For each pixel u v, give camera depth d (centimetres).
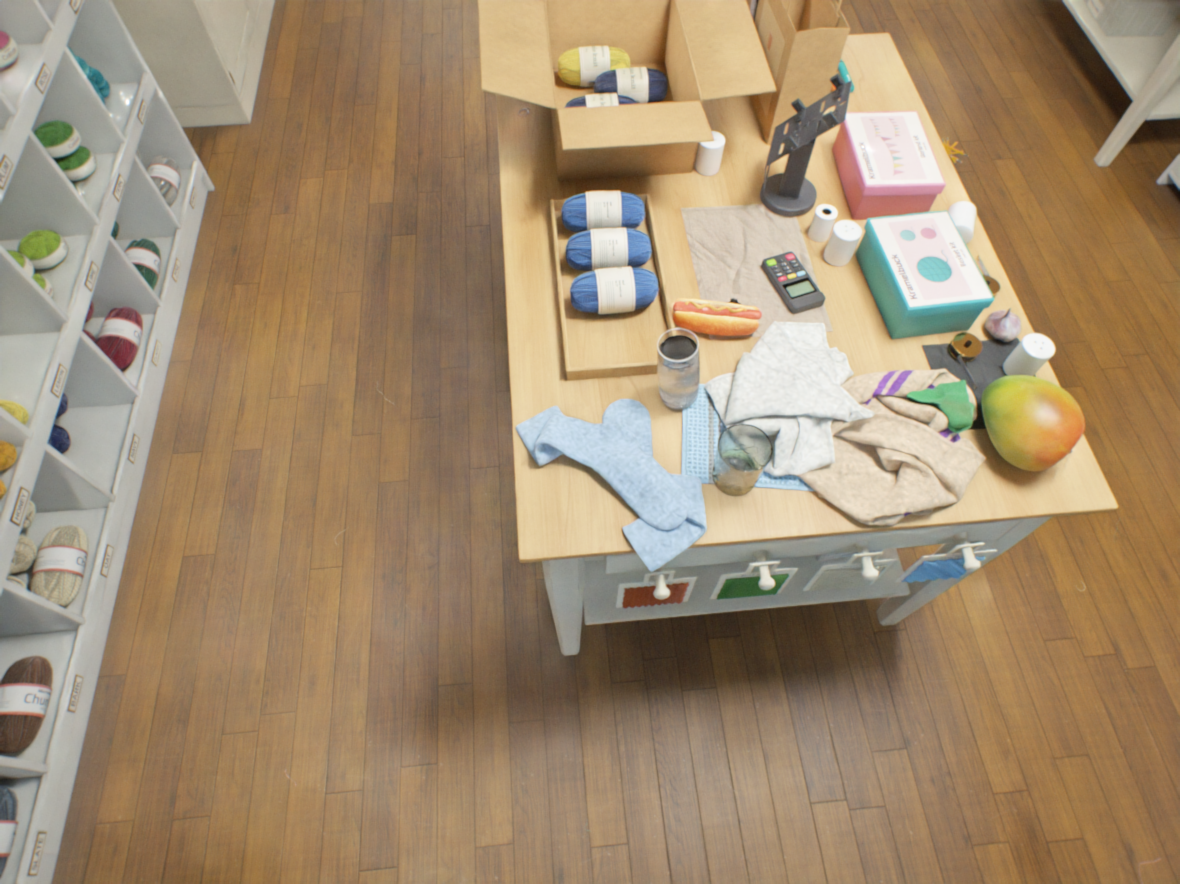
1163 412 214.1
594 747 168.9
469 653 179.2
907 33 303.3
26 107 163.6
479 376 218.9
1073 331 228.4
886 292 128.5
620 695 174.6
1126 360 223.1
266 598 185.6
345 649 179.5
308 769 166.3
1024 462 110.8
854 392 118.3
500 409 213.3
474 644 180.2
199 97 262.7
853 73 165.2
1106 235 248.3
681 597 125.2
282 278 237.0
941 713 173.0
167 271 221.6
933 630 182.6
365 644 180.1
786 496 114.0
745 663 178.4
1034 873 157.2
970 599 186.5
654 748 168.9
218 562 190.1
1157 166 265.1
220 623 182.4
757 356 124.3
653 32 159.8
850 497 112.3
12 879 147.4
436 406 213.7
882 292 129.9
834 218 135.5
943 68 292.1
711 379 124.6
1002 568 190.5
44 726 161.5
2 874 145.5
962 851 159.1
